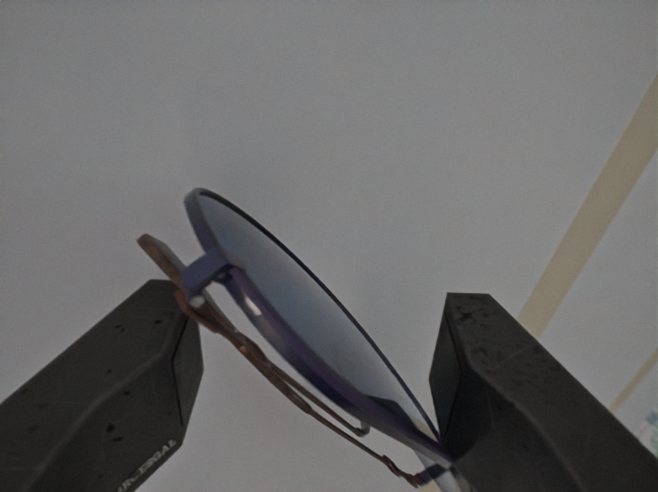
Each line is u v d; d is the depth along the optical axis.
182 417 0.096
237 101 0.097
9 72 0.076
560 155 0.167
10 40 0.074
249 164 0.107
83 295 0.106
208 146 0.100
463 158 0.143
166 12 0.082
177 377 0.091
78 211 0.094
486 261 0.184
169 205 0.103
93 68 0.081
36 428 0.071
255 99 0.099
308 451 0.202
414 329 0.187
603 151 0.180
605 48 0.146
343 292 0.151
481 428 0.087
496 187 0.159
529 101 0.142
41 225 0.092
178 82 0.089
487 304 0.099
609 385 0.409
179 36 0.085
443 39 0.114
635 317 0.329
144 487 0.159
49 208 0.091
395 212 0.141
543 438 0.074
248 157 0.106
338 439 0.210
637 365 0.418
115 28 0.079
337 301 0.125
